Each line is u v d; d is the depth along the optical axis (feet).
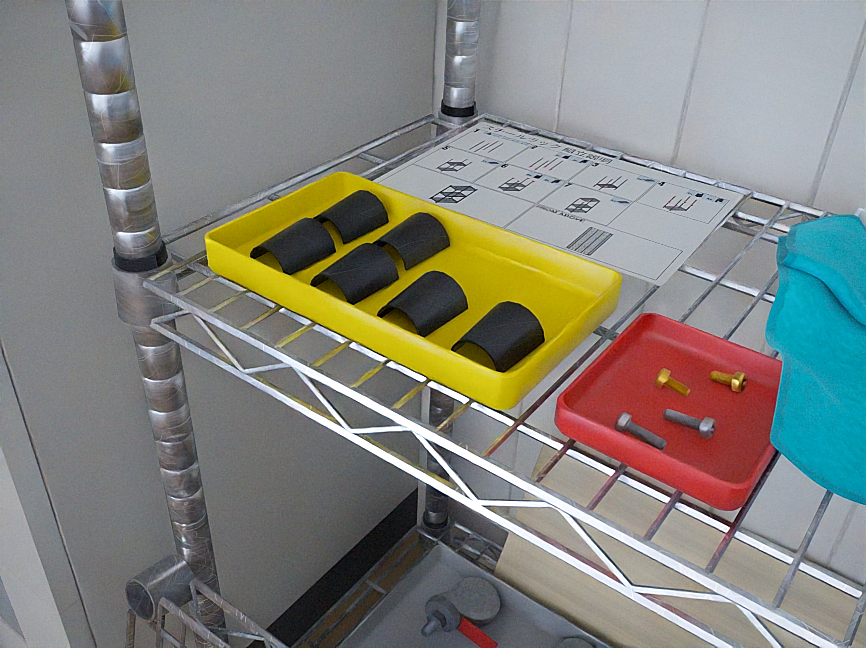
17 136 1.500
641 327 1.379
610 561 1.097
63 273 1.682
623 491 2.653
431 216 1.604
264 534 2.623
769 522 2.461
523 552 2.814
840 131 1.871
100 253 1.737
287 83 1.992
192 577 1.967
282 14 1.901
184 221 1.890
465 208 1.771
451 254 1.597
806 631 0.946
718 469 1.141
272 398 2.399
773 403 1.261
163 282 1.550
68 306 1.721
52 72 1.509
